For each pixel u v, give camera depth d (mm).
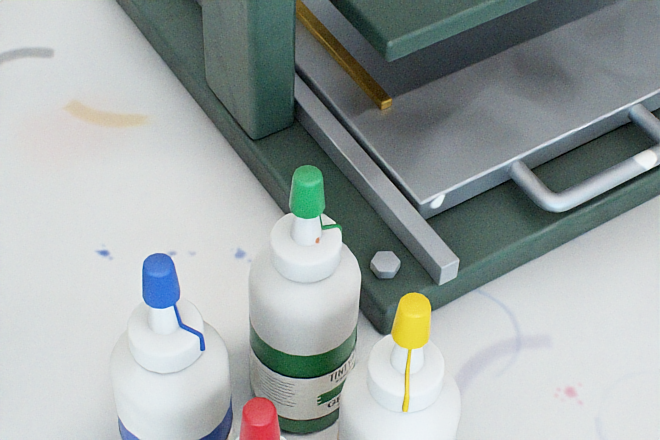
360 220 709
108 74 811
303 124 752
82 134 776
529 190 710
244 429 459
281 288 566
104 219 734
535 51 775
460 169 710
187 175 758
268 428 456
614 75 764
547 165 741
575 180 735
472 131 729
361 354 680
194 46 796
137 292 701
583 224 728
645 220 749
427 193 697
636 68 769
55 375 664
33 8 849
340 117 737
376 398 523
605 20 796
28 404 652
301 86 753
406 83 753
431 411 527
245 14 672
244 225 735
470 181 706
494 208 719
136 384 534
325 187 724
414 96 746
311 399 618
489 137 727
